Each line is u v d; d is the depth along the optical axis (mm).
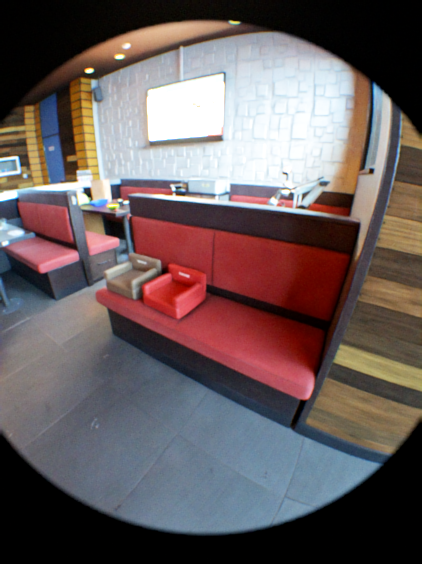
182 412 1248
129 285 1473
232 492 882
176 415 1230
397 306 678
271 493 869
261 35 2191
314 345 1115
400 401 774
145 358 1613
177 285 1482
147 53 2854
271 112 2563
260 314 1348
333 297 1103
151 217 1601
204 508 819
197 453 1044
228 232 1309
